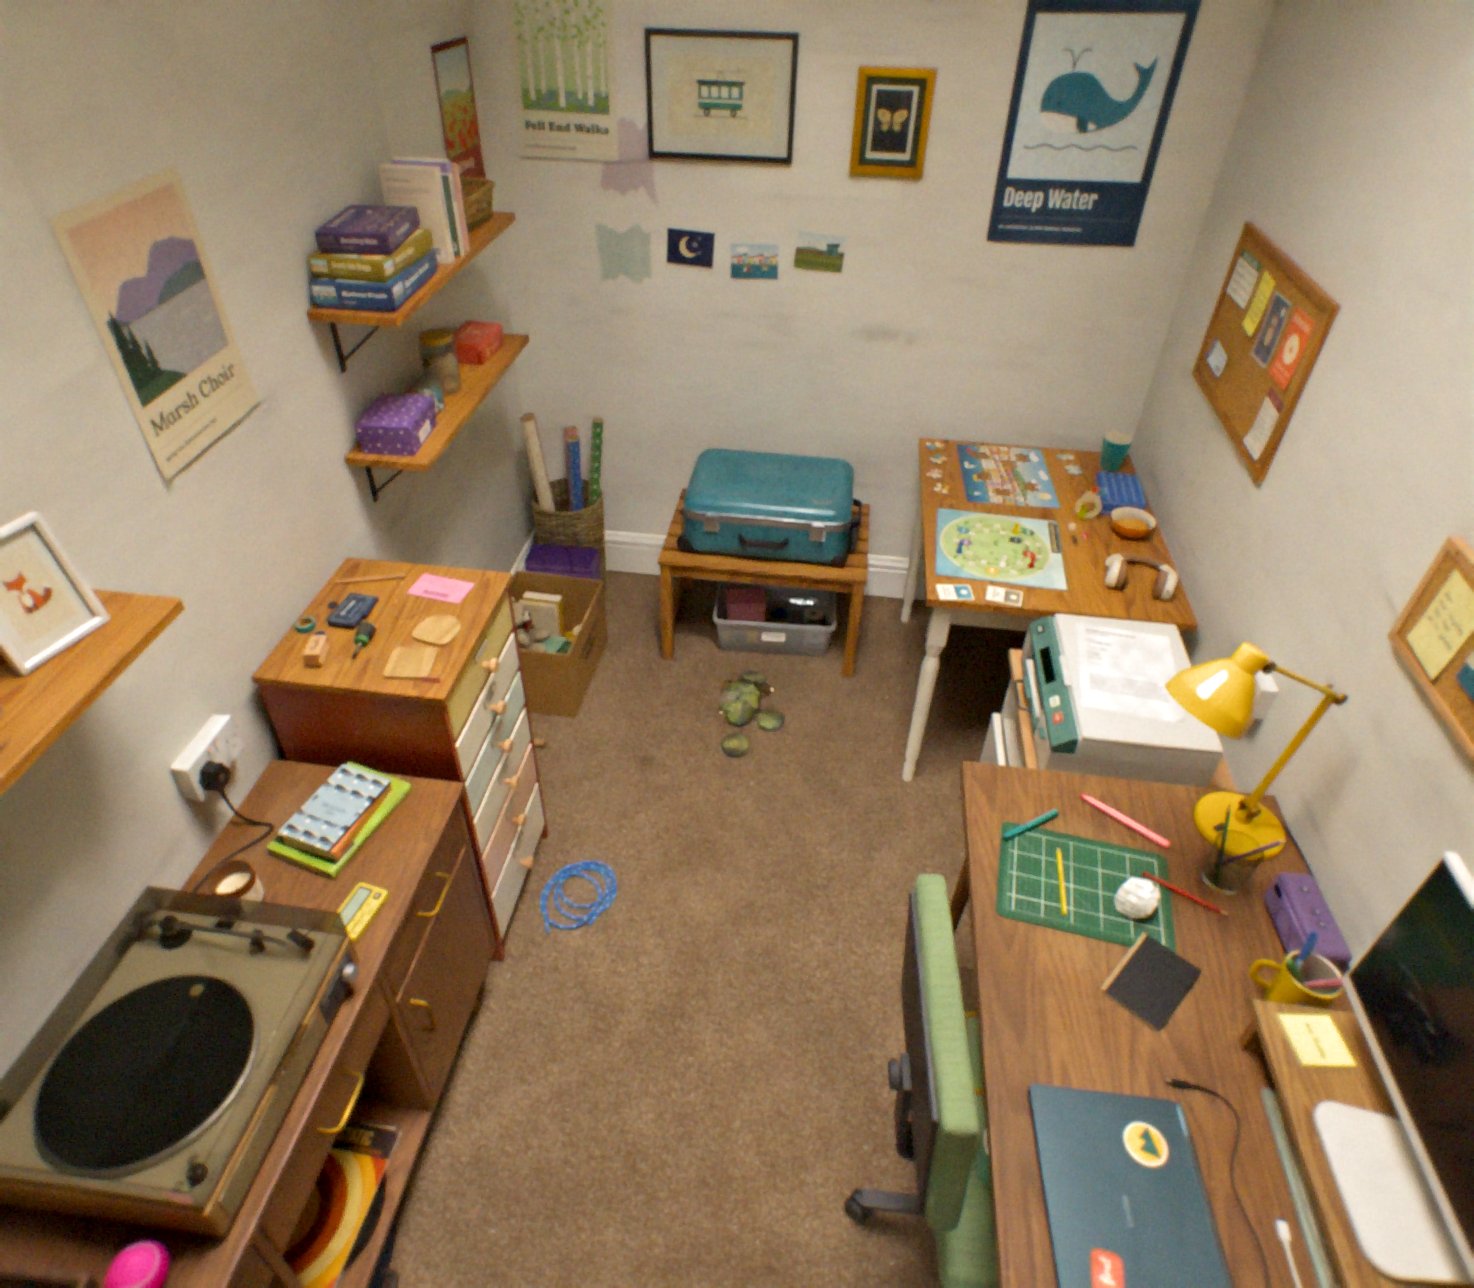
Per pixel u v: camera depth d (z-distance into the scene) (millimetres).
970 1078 1241
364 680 1829
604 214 2884
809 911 2499
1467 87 1562
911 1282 1841
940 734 3021
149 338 1517
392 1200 1793
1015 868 1713
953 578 2460
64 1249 1252
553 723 3041
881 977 2350
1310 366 1942
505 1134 2047
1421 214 1640
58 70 1312
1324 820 1735
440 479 2708
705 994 2310
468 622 1974
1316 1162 1237
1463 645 1396
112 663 1243
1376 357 1724
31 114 1276
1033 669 2247
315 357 2001
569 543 3331
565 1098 2109
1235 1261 1235
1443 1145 1122
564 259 2989
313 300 1939
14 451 1294
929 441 3054
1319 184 2008
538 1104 2098
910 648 3355
